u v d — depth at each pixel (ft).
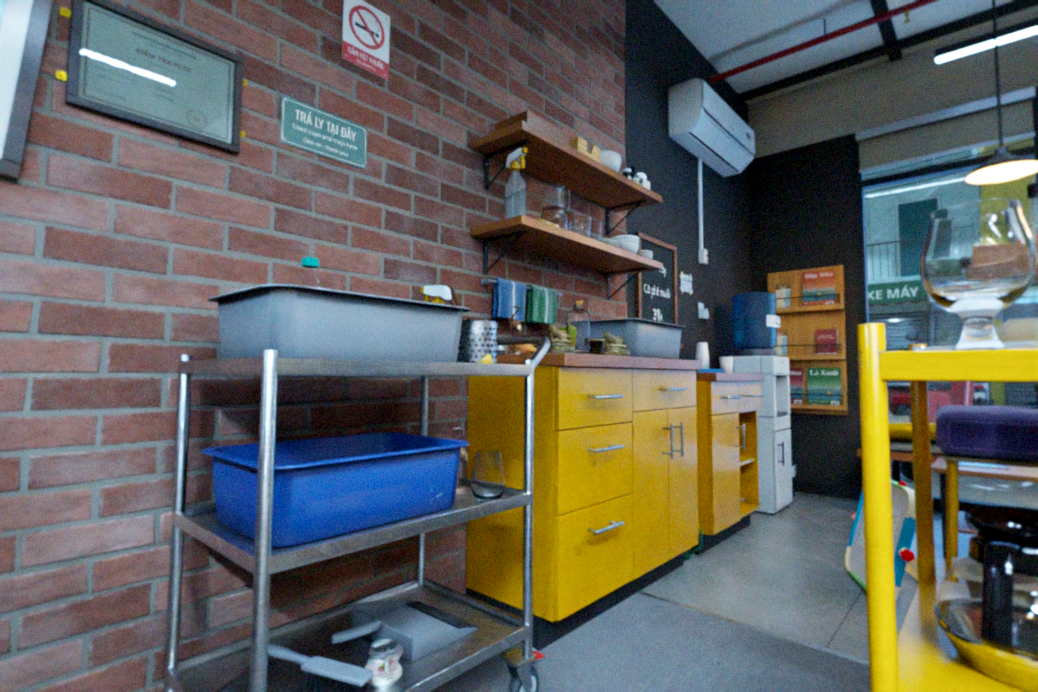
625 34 9.241
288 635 4.211
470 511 3.863
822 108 12.749
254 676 2.730
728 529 9.023
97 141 3.682
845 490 11.995
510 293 6.451
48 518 3.424
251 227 4.440
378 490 3.555
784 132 13.296
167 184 3.987
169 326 3.971
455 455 4.061
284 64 4.691
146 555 3.803
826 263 12.515
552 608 5.191
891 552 1.795
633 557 6.231
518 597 5.487
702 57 11.769
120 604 3.681
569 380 5.425
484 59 6.605
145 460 3.824
